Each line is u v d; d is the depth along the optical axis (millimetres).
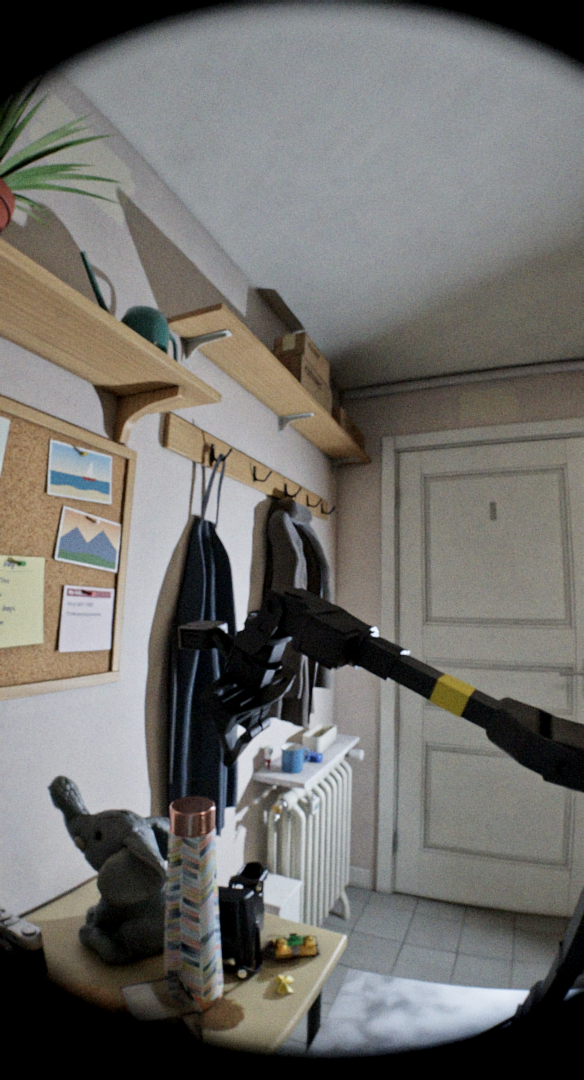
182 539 1161
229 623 1173
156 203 1083
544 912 1654
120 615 938
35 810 735
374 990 556
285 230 1293
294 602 480
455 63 785
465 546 2022
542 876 1686
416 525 2110
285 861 1368
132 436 1011
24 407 747
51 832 759
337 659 429
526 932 1564
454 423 2113
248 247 1364
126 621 975
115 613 928
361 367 2105
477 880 1773
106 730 904
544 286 1484
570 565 1848
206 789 1062
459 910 1744
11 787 700
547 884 1673
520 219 1204
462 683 429
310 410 1630
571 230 1224
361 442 2133
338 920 1695
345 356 2012
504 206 1164
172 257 1145
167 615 1098
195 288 1238
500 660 1891
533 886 1691
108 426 947
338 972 1395
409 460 2170
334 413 1866
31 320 676
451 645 1973
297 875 1345
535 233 1251
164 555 1097
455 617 1993
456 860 1819
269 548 1564
